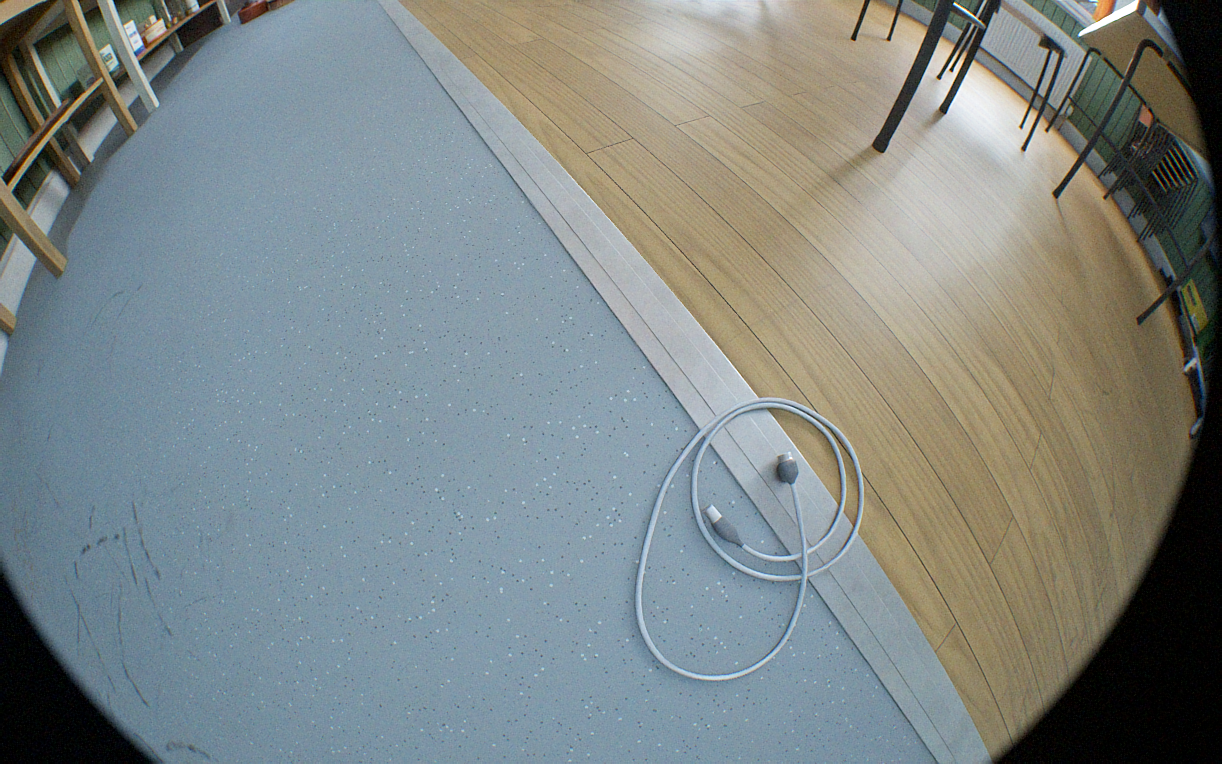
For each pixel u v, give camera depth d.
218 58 1.036
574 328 0.338
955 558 0.179
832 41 0.902
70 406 0.218
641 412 0.294
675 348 0.324
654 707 0.154
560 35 0.739
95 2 0.510
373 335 0.330
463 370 0.314
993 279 0.371
